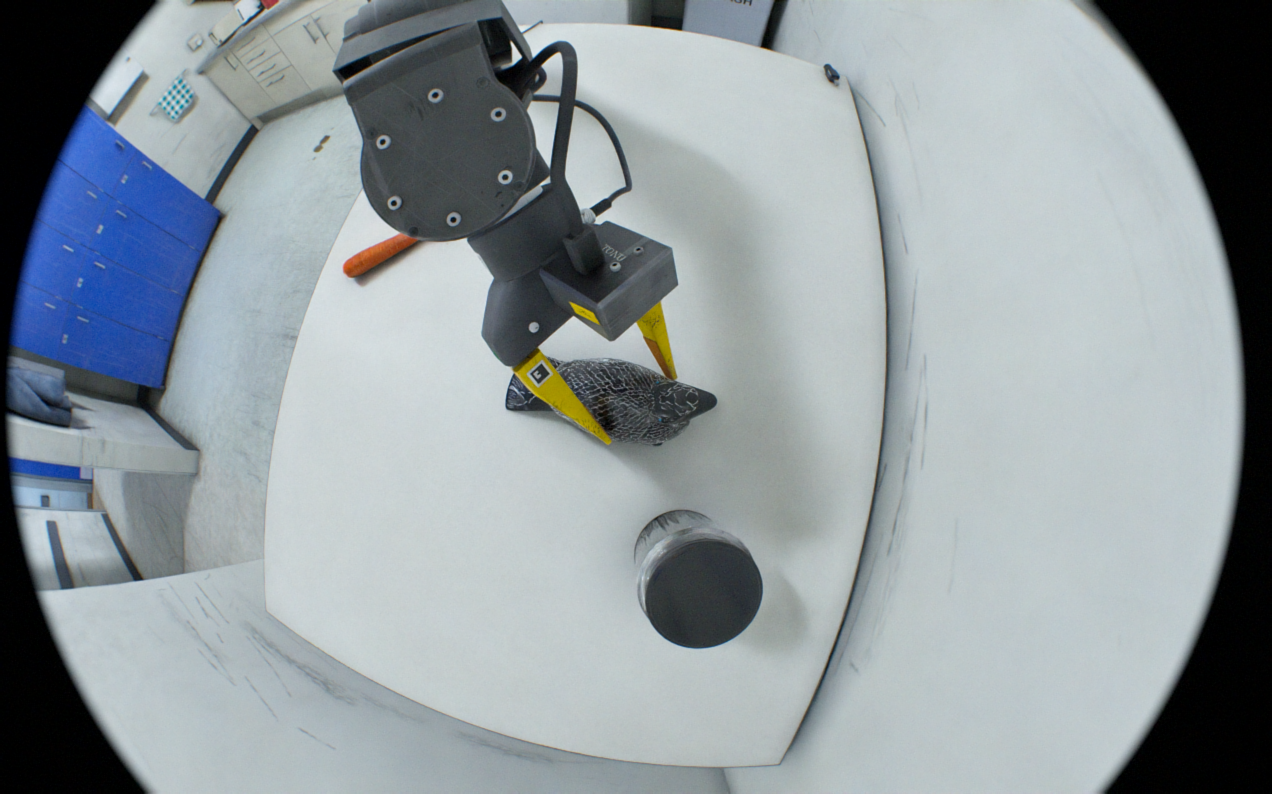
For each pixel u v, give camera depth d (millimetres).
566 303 162
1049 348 153
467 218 109
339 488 349
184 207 936
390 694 460
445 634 326
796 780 268
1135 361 72
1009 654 123
